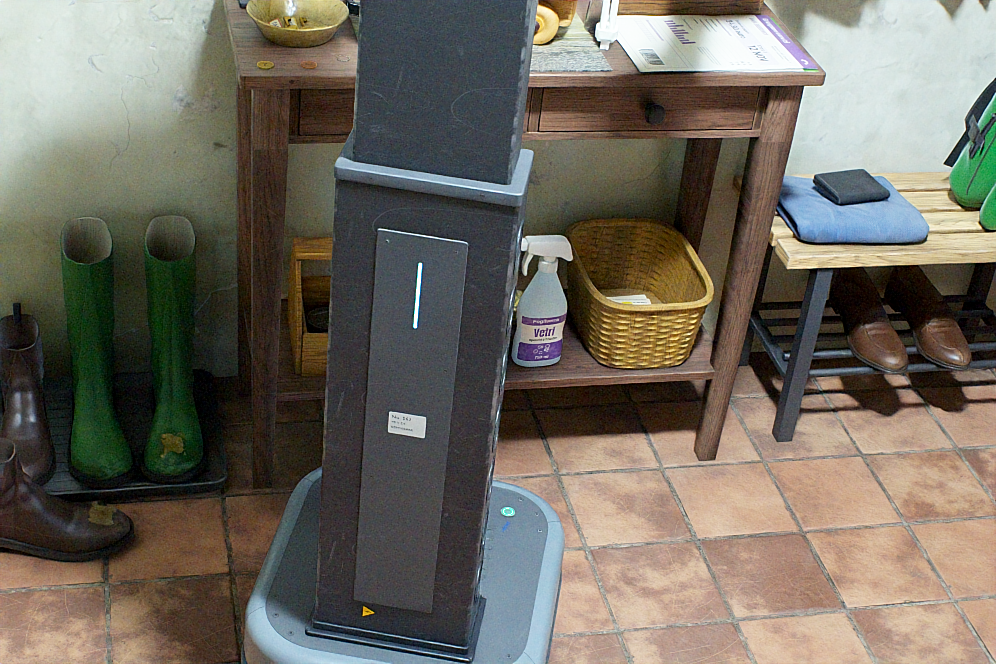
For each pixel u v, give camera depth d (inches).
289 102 95.06
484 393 76.66
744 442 121.13
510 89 68.70
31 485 102.65
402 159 71.25
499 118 69.50
